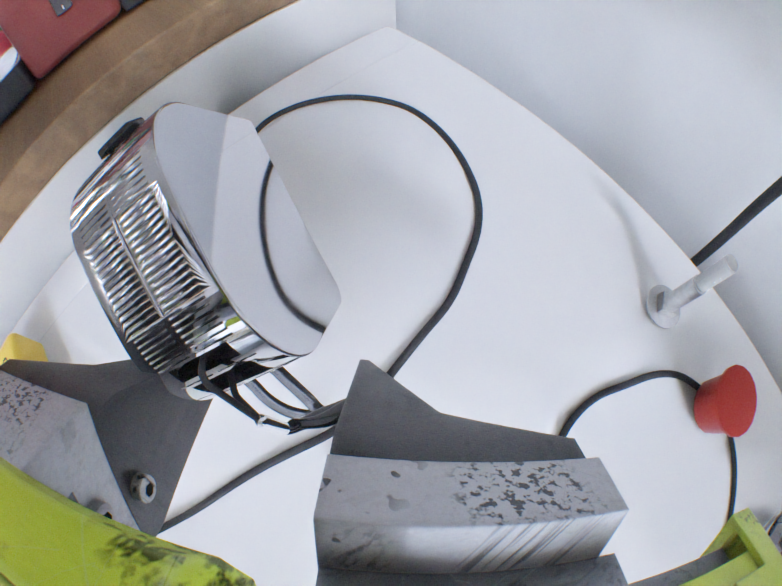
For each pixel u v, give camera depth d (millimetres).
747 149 144
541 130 221
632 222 199
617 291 186
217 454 165
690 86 154
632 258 192
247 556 149
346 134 222
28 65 150
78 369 61
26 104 175
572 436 164
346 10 264
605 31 175
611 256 192
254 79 265
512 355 178
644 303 183
